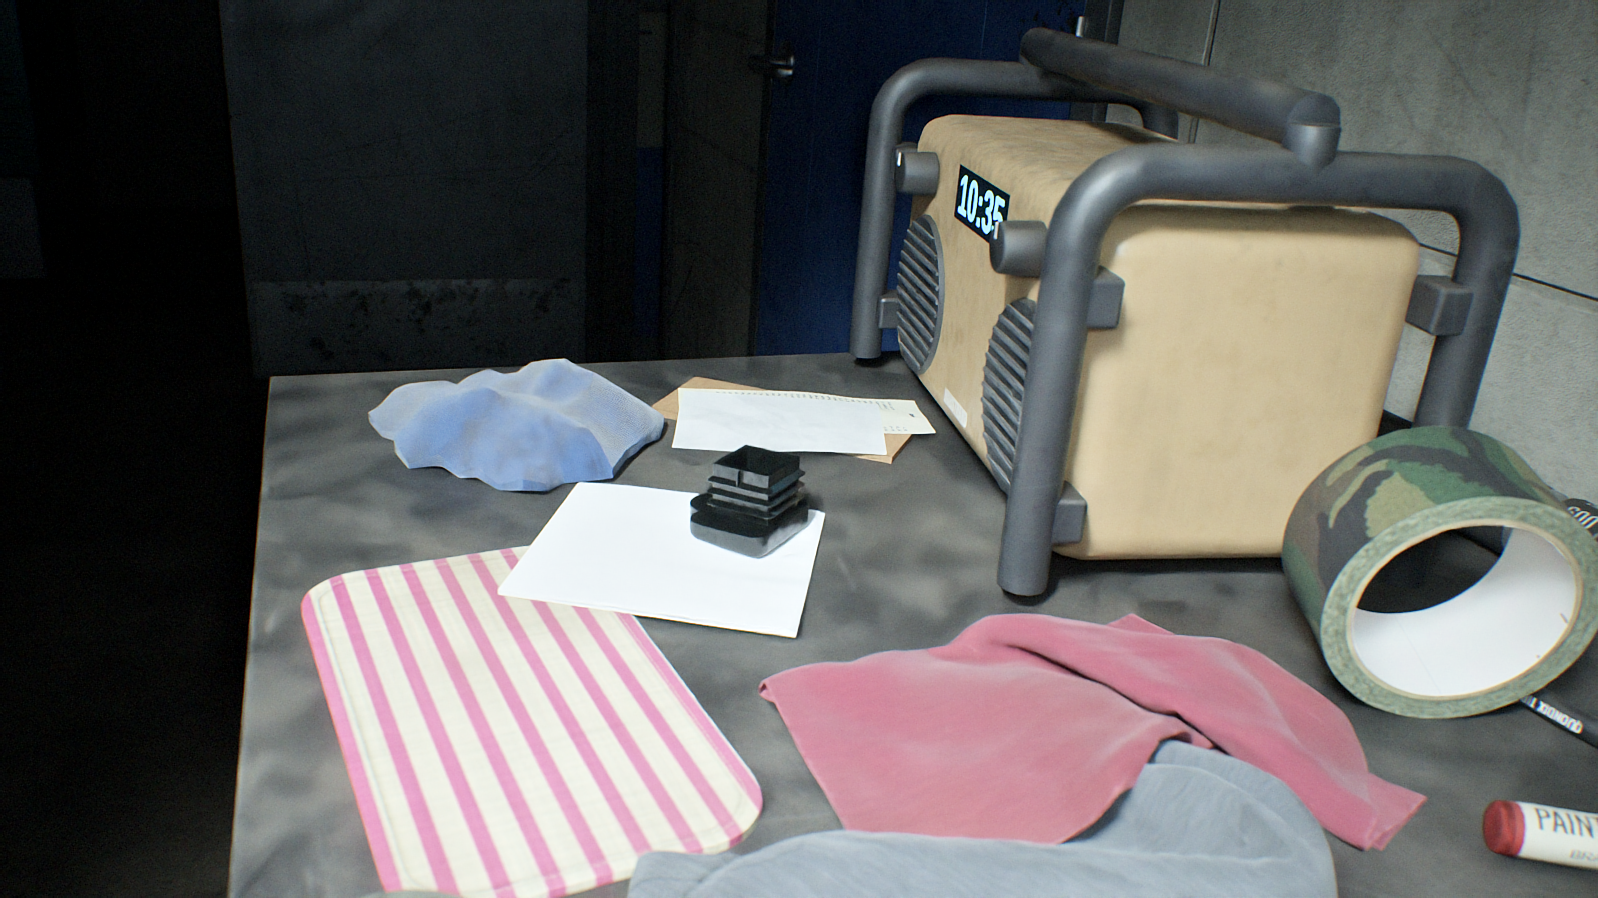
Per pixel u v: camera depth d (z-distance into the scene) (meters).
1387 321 0.568
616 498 0.647
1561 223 0.728
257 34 3.019
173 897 1.609
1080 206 0.507
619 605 0.545
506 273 3.408
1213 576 0.626
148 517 2.573
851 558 0.617
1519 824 0.433
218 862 1.673
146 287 4.045
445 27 3.135
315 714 0.469
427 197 3.274
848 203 1.704
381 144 3.193
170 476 2.759
